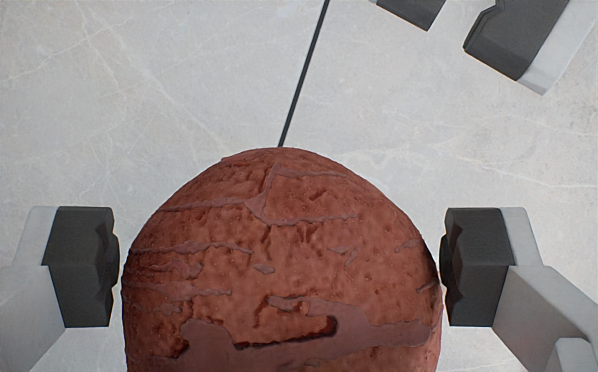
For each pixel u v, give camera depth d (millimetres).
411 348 155
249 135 275
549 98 268
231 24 271
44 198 281
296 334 148
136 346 158
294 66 271
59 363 288
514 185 272
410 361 156
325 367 149
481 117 270
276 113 273
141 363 157
